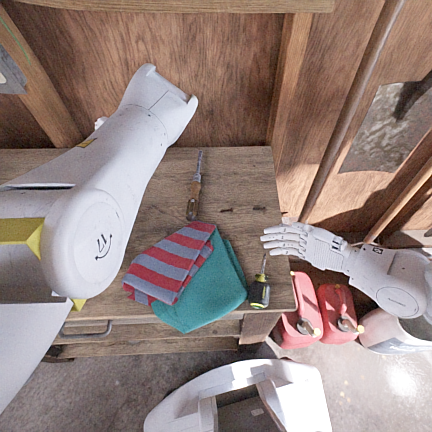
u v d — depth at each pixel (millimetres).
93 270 222
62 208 199
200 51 688
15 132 871
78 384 1196
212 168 774
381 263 486
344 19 643
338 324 1151
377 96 627
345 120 647
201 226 652
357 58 719
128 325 891
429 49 712
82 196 212
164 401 859
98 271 228
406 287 441
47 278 195
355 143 745
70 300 205
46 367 1229
